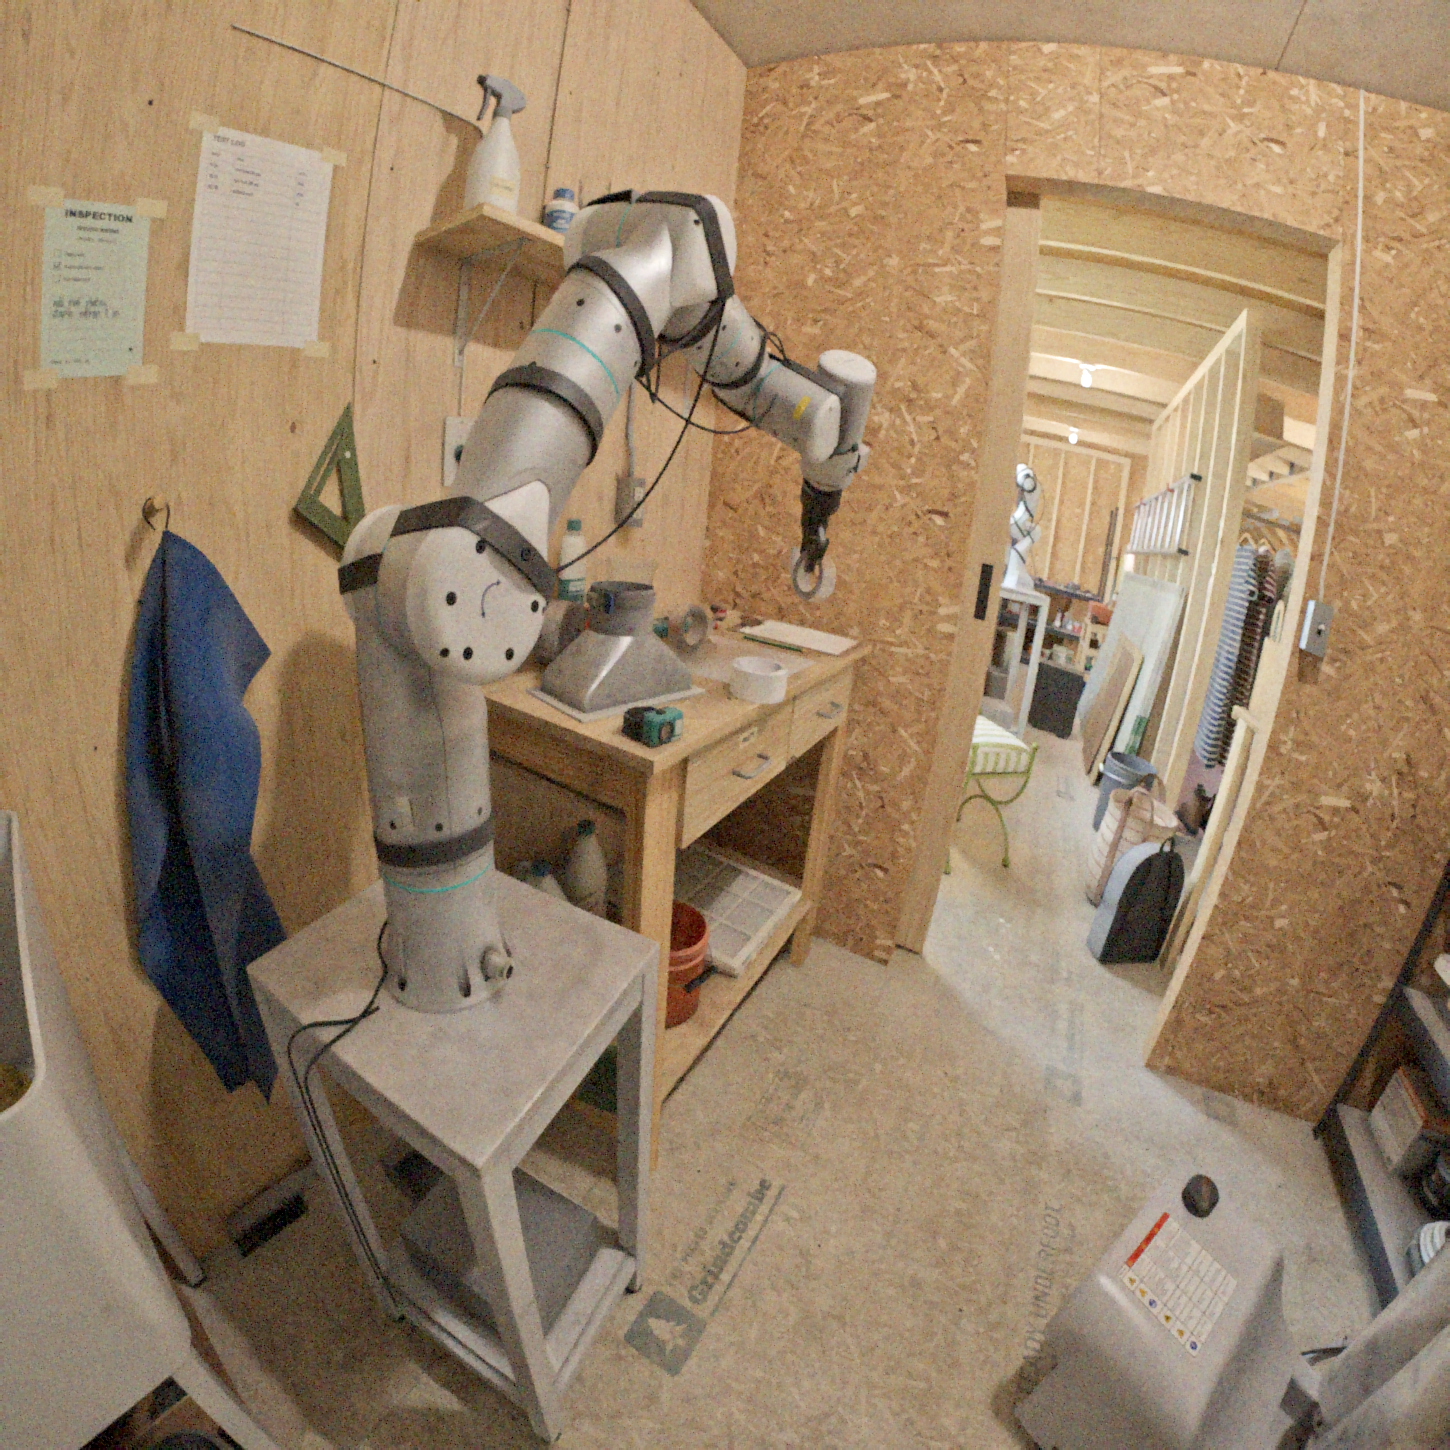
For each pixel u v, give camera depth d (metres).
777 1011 1.697
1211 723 2.505
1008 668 5.195
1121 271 2.354
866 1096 1.444
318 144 0.608
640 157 1.182
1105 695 3.977
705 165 1.386
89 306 0.430
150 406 0.547
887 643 1.672
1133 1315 0.613
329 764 0.953
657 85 1.138
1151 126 0.940
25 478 0.425
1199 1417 0.474
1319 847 1.141
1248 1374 0.553
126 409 0.519
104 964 0.619
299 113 0.562
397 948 0.573
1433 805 0.935
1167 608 2.927
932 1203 1.172
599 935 0.724
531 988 0.629
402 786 0.509
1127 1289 0.646
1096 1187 1.174
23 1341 0.200
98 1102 0.473
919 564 1.572
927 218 1.305
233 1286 0.756
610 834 1.801
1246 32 0.672
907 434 1.499
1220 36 0.720
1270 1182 1.090
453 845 0.542
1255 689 1.586
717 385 0.808
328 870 0.987
